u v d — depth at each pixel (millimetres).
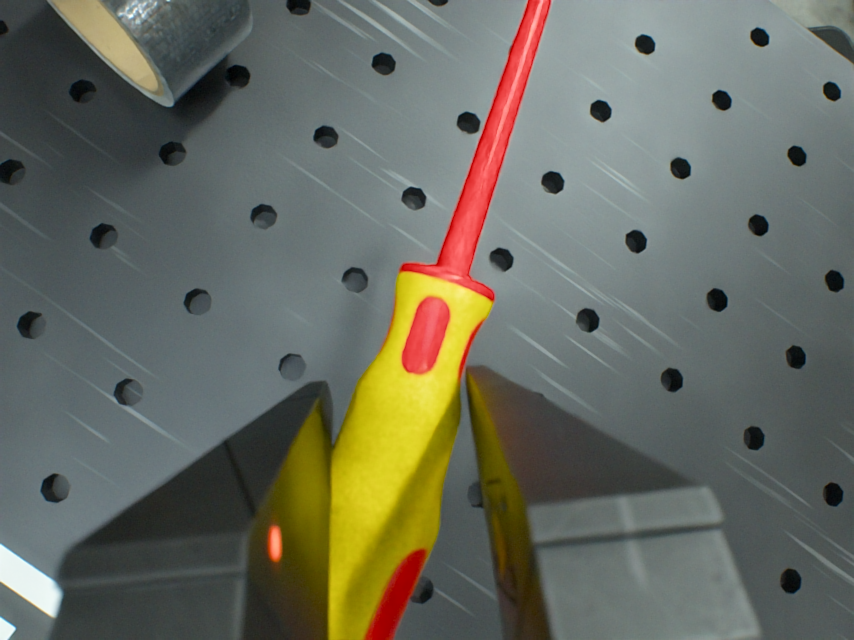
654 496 86
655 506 85
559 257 325
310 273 306
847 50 1348
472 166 180
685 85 352
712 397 326
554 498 87
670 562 82
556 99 339
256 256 303
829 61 369
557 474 96
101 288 291
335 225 311
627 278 329
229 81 325
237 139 310
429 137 325
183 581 83
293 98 318
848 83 369
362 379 172
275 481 103
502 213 324
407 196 331
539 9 183
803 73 365
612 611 78
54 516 274
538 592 85
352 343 304
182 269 297
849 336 343
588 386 317
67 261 290
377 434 162
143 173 301
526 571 92
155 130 305
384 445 161
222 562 82
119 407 284
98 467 279
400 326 171
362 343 304
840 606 319
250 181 308
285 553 105
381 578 158
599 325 323
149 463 283
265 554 93
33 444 277
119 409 284
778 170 352
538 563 83
